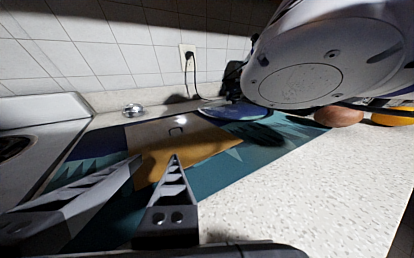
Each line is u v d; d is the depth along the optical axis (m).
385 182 0.148
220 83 0.584
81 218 0.053
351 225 0.110
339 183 0.149
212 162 0.185
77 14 0.278
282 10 0.111
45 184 0.160
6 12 0.241
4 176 0.174
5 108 0.292
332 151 0.204
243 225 0.112
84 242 0.102
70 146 0.250
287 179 0.156
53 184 0.156
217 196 0.138
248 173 0.163
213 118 0.347
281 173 0.165
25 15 0.250
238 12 0.427
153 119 0.353
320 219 0.115
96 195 0.061
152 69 0.421
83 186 0.067
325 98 0.099
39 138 0.274
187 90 0.527
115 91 0.405
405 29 0.061
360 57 0.064
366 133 0.254
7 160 0.206
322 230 0.107
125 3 0.299
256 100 0.133
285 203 0.129
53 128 0.322
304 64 0.078
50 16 0.264
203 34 0.422
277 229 0.109
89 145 0.237
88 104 0.409
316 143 0.227
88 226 0.112
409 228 0.655
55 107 0.333
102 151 0.218
